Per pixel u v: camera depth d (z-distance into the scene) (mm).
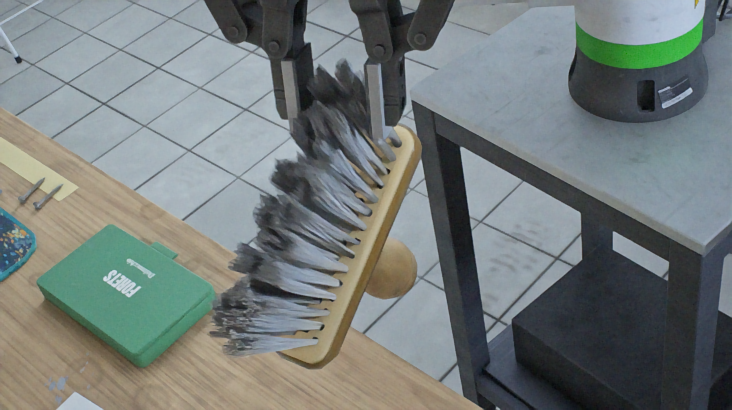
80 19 3077
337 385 690
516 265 1939
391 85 404
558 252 1945
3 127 1029
